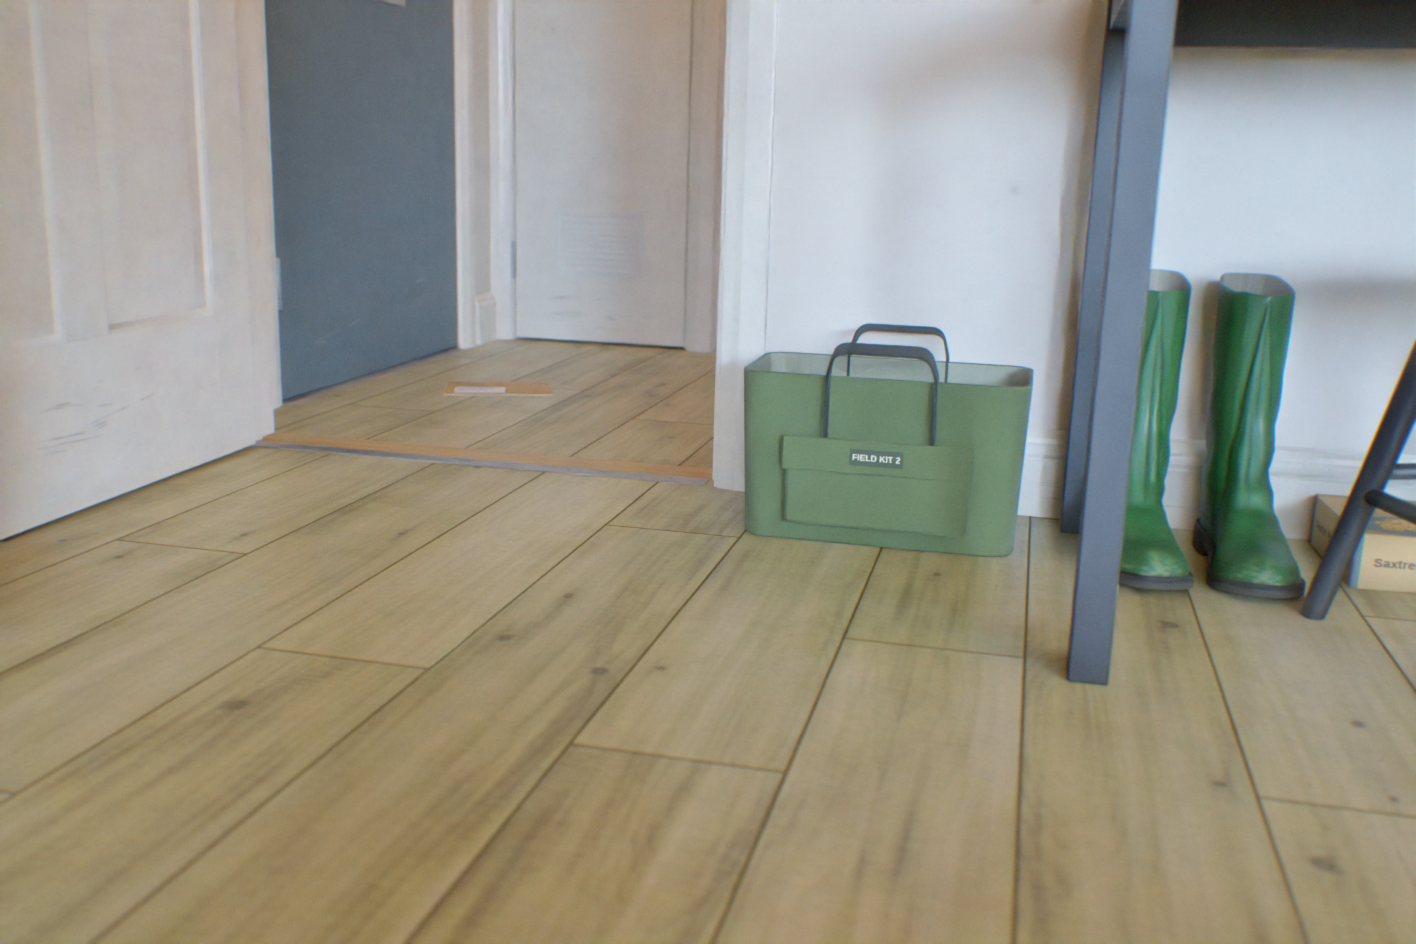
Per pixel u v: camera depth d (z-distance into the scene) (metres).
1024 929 0.906
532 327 3.692
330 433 2.422
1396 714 1.287
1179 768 1.158
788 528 1.819
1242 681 1.360
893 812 1.065
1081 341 1.831
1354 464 1.865
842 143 1.949
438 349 3.384
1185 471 1.917
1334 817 1.077
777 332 2.032
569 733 1.194
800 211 1.985
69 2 1.747
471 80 3.405
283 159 2.623
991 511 1.746
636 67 3.469
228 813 1.034
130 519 1.833
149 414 1.983
